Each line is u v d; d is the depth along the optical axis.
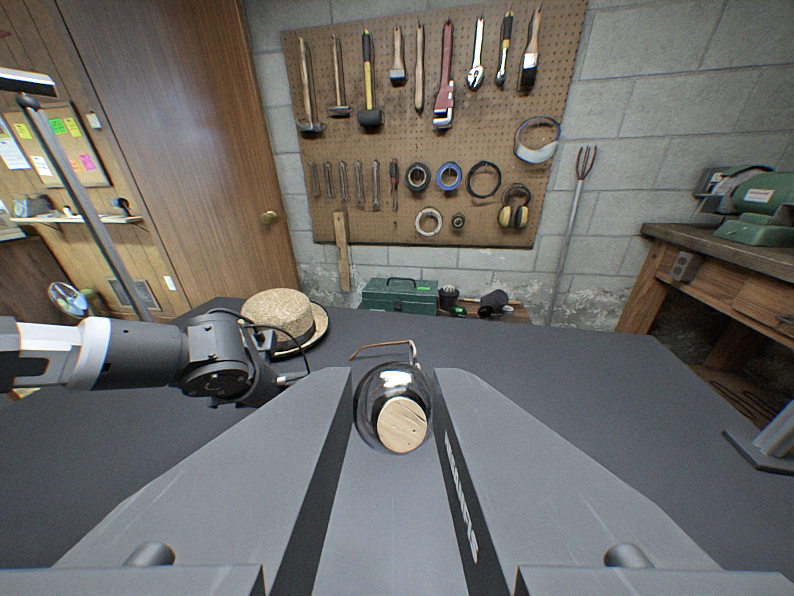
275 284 1.569
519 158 1.169
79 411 0.494
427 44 1.055
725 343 1.301
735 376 1.287
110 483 0.376
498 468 0.056
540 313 1.512
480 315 1.316
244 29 1.044
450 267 1.492
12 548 0.312
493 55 1.032
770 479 0.359
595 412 0.463
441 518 0.328
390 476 0.375
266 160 1.245
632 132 1.076
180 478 0.053
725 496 0.342
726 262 0.879
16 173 1.787
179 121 1.234
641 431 0.428
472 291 1.533
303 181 1.431
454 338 0.676
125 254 1.934
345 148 1.295
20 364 0.167
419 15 1.021
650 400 0.484
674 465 0.379
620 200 1.190
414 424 0.079
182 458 0.407
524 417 0.074
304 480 0.053
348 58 1.125
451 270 1.499
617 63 0.994
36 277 1.996
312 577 0.055
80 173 1.671
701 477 0.363
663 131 1.056
